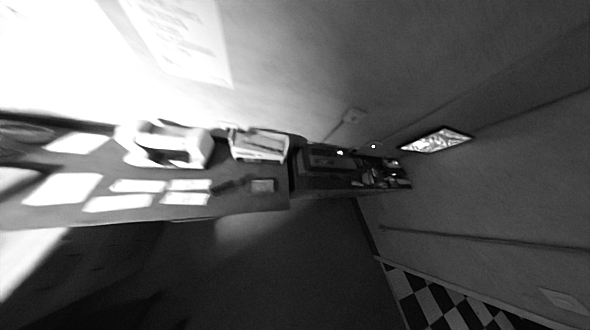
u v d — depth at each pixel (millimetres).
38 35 291
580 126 566
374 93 508
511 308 664
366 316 1086
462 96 544
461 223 861
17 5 250
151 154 532
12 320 387
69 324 666
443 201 955
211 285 910
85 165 481
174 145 506
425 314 1244
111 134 583
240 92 463
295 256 1191
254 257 1088
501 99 589
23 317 406
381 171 1145
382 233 1379
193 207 510
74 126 543
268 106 533
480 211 794
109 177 482
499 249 720
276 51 351
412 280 1414
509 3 294
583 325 525
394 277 1369
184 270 913
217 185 596
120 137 440
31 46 307
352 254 1377
